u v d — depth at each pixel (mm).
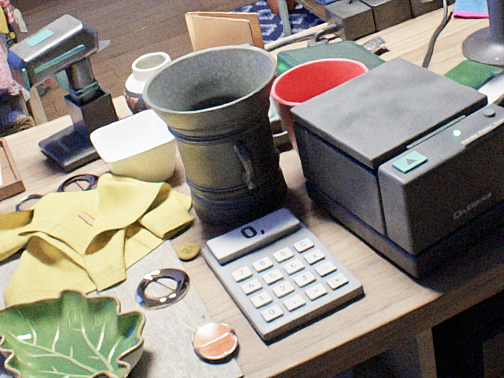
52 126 1131
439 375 846
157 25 3904
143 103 1025
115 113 1054
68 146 1041
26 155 1067
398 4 1218
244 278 749
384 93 814
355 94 824
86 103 1029
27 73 967
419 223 696
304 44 1225
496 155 729
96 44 1018
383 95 811
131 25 3964
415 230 696
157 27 3881
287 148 972
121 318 696
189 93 890
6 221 877
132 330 695
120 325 698
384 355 875
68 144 1046
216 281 773
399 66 861
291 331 692
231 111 787
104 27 4007
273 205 860
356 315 696
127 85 1048
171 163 949
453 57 1099
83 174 988
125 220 861
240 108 791
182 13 3982
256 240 788
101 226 854
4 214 874
